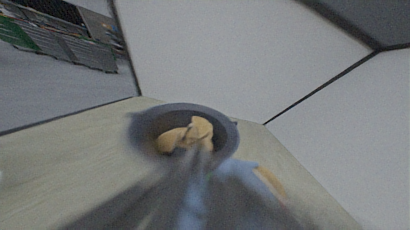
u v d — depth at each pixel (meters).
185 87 0.572
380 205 0.272
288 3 0.300
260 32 0.358
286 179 0.364
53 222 0.147
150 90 0.602
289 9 0.310
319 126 0.473
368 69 0.393
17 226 0.136
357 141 0.351
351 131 0.373
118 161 0.248
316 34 0.356
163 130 0.328
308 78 0.494
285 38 0.369
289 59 0.427
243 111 0.726
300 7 0.306
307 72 0.470
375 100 0.348
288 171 0.407
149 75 0.519
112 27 4.408
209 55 0.428
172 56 0.438
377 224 0.267
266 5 0.305
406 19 0.432
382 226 0.260
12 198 0.154
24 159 0.199
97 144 0.270
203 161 0.066
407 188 0.250
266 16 0.325
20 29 2.028
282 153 0.520
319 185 0.388
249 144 0.502
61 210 0.158
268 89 0.558
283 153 0.524
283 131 0.646
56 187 0.178
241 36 0.370
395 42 0.488
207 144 0.236
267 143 0.570
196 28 0.357
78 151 0.241
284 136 0.625
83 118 0.335
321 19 0.325
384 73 0.352
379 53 0.381
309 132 0.503
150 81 0.549
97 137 0.288
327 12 0.302
